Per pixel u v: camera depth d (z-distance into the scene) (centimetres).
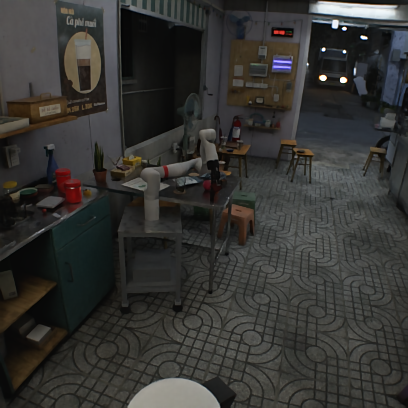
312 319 221.9
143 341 197.1
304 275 268.7
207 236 320.0
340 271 276.7
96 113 255.0
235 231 332.8
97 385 166.8
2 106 168.4
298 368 184.1
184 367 181.6
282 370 182.5
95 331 201.9
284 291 248.2
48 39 191.3
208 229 333.6
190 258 282.5
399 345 200.0
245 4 516.8
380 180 518.6
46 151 197.0
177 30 569.8
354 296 246.5
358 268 282.2
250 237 322.8
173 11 353.8
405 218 385.9
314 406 161.0
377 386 171.6
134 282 214.0
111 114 275.0
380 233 346.0
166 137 394.3
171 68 587.3
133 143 500.0
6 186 171.9
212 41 502.6
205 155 208.5
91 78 240.6
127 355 186.8
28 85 184.9
